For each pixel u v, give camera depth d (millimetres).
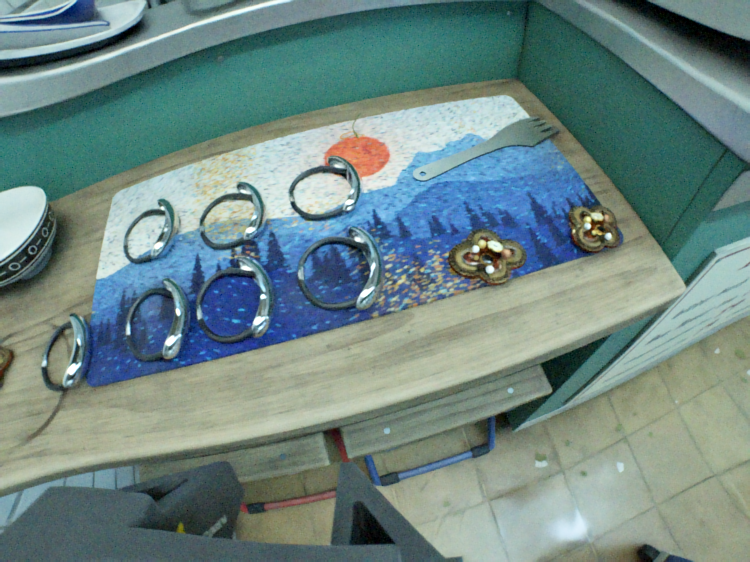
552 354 268
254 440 241
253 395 249
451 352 259
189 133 394
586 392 680
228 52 335
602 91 315
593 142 357
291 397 248
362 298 262
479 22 377
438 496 840
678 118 239
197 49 308
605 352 475
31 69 276
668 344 631
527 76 431
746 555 699
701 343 984
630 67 268
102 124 340
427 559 79
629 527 741
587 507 783
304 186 346
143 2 319
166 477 98
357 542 95
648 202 304
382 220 320
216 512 100
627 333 437
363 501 99
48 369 260
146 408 243
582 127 366
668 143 258
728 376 917
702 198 240
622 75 281
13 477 215
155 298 290
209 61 335
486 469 867
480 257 285
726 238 297
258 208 311
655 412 892
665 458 819
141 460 233
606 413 911
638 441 856
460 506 823
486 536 776
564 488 819
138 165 399
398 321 274
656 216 298
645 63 246
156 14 328
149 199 355
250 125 413
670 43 234
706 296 435
